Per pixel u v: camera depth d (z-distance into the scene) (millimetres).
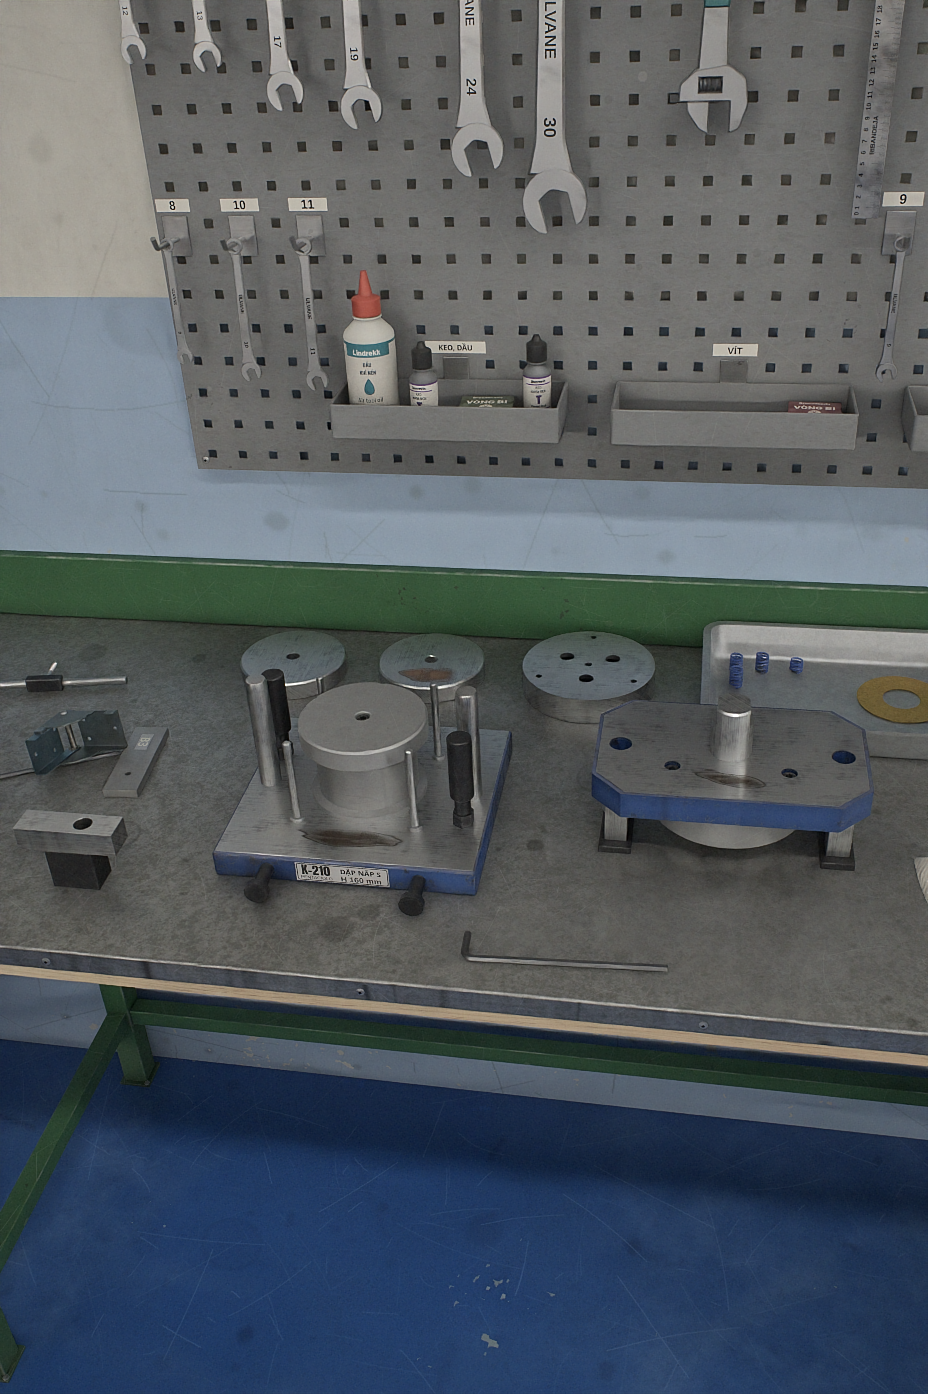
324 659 1560
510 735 1396
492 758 1358
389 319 1423
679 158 1283
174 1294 1850
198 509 1622
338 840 1253
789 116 1245
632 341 1390
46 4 1327
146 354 1519
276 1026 2046
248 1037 2159
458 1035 2012
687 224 1315
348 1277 1860
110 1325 1815
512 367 1429
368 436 1404
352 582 1620
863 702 1461
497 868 1255
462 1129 2069
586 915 1193
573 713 1453
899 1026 1064
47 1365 1770
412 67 1279
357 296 1362
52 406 1578
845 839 1221
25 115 1392
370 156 1332
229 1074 2186
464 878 1211
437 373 1447
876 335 1343
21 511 1669
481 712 1487
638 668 1491
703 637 1518
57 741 1438
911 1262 1840
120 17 1265
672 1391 1701
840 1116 2018
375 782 1261
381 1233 1918
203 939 1189
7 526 1685
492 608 1606
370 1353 1763
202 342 1476
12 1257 1912
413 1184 1987
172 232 1410
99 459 1607
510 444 1479
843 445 1319
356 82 1256
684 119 1263
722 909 1192
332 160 1341
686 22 1217
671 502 1507
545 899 1214
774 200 1289
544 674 1490
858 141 1247
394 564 1616
